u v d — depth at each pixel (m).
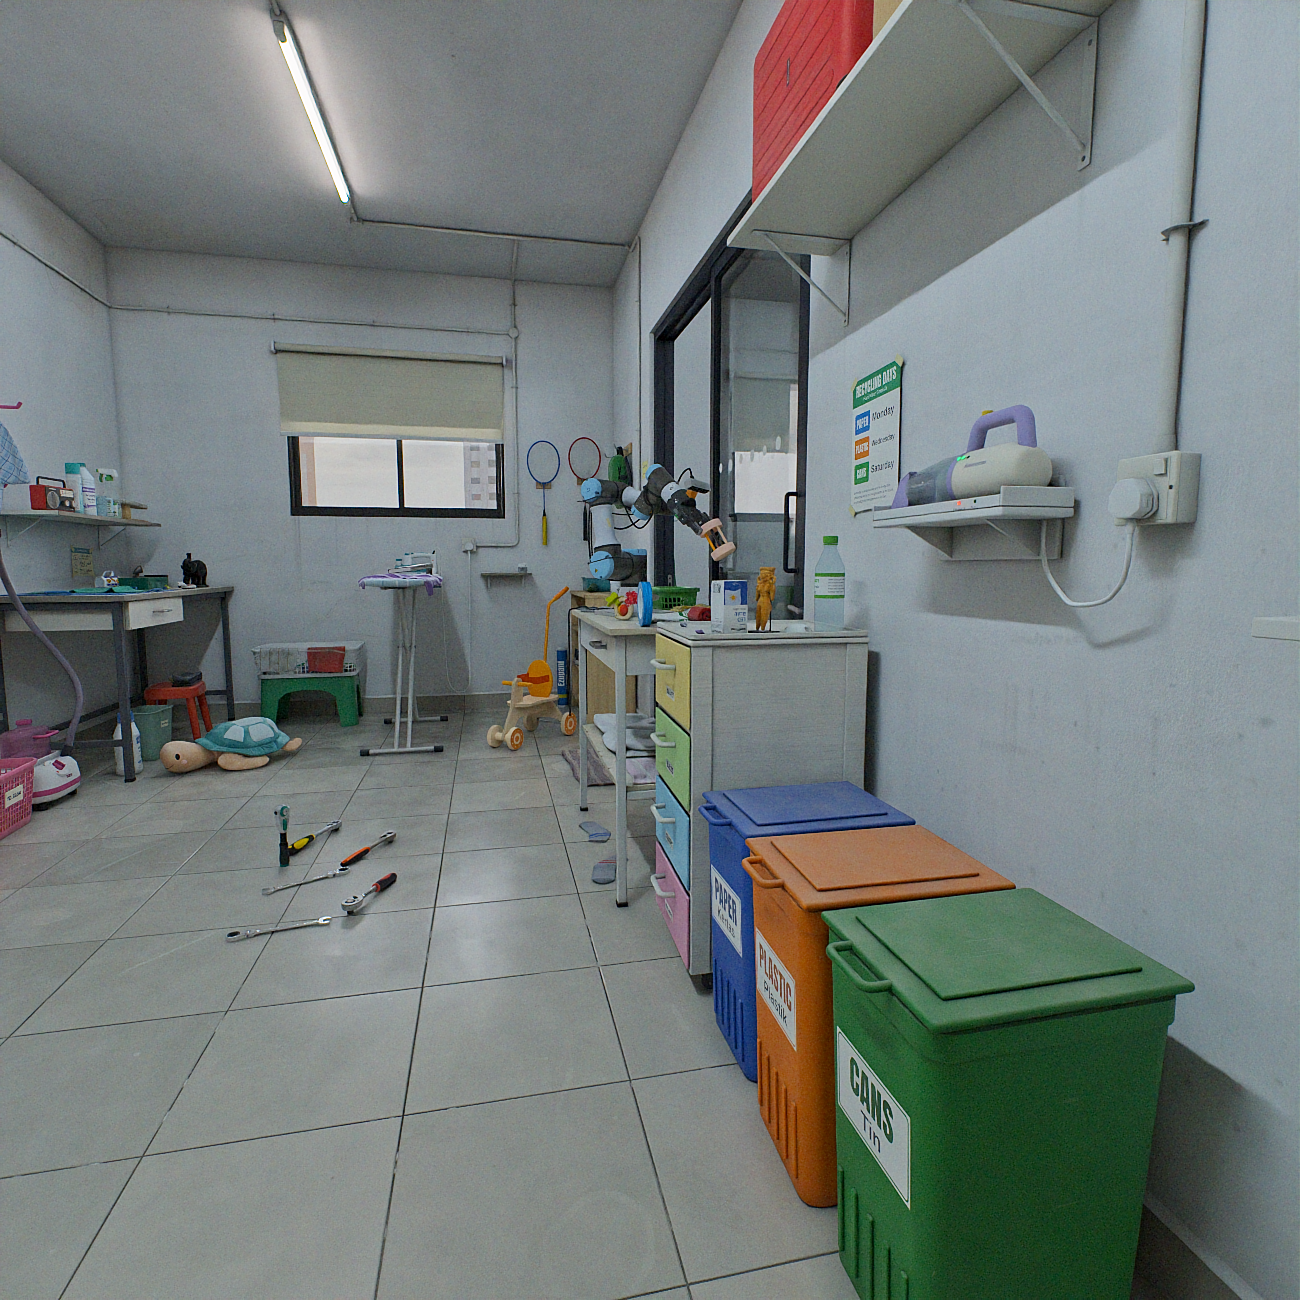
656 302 3.635
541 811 2.853
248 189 3.558
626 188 3.550
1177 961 0.940
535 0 2.368
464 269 4.520
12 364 3.340
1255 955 0.843
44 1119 1.267
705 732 1.554
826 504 1.876
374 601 4.700
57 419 3.683
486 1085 1.350
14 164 3.335
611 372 4.880
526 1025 1.526
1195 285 0.895
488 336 4.688
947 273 1.368
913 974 0.838
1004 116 1.211
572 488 4.902
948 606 1.389
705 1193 1.117
